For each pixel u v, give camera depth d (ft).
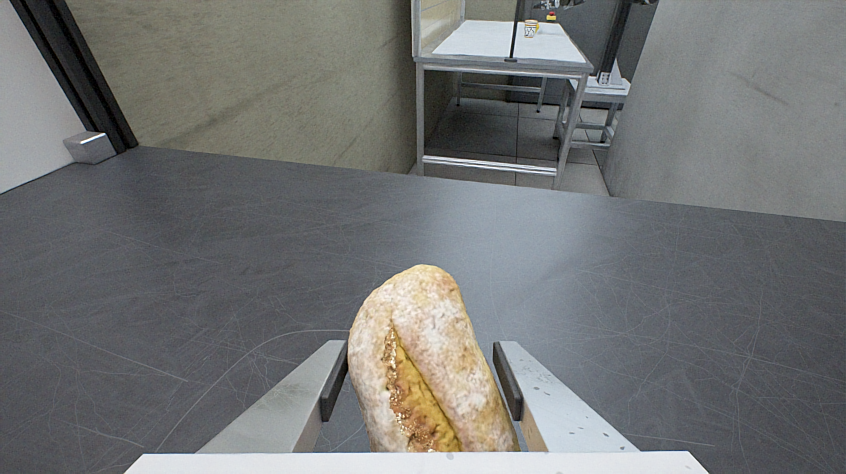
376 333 0.357
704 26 4.373
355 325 0.386
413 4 5.108
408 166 7.472
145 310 0.769
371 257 0.925
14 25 1.118
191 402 0.610
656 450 0.563
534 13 10.269
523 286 0.850
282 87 2.928
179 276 0.854
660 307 0.805
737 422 0.601
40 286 0.819
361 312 0.388
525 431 0.310
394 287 0.389
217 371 0.657
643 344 0.724
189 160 1.359
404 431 0.332
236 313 0.767
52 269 0.865
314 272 0.875
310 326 0.743
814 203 2.544
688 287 0.859
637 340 0.731
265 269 0.880
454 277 0.871
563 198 1.186
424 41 6.112
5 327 0.726
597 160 8.294
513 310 0.790
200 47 2.109
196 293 0.811
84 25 1.528
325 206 1.117
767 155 3.053
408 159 7.389
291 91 3.058
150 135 1.883
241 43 2.421
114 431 0.569
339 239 0.983
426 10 5.962
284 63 2.910
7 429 0.569
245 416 0.284
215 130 2.305
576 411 0.297
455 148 8.689
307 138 3.416
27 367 0.656
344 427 0.581
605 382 0.655
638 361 0.692
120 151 1.390
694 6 4.694
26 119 1.176
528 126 10.029
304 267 0.889
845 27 2.497
